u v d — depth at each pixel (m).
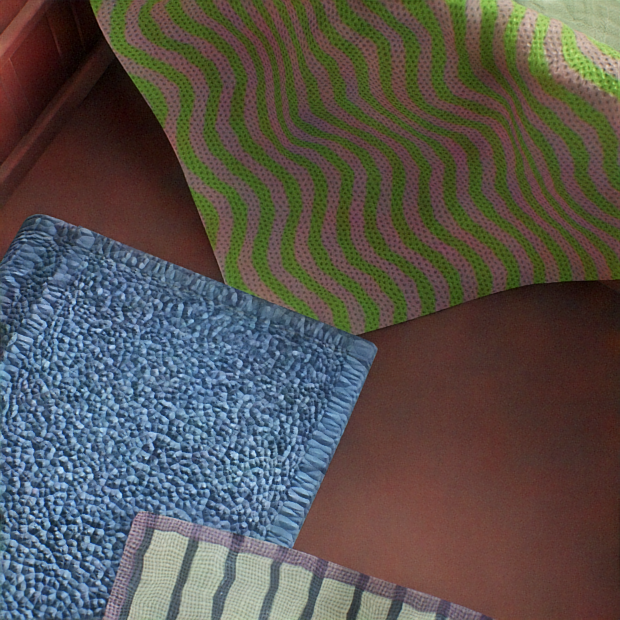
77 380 0.393
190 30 0.423
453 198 0.432
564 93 0.346
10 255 0.421
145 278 0.412
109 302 0.406
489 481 0.427
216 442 0.387
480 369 0.440
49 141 0.460
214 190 0.454
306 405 0.396
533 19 0.345
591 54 0.343
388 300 0.446
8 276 0.416
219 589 0.372
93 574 0.372
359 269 0.448
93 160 0.462
